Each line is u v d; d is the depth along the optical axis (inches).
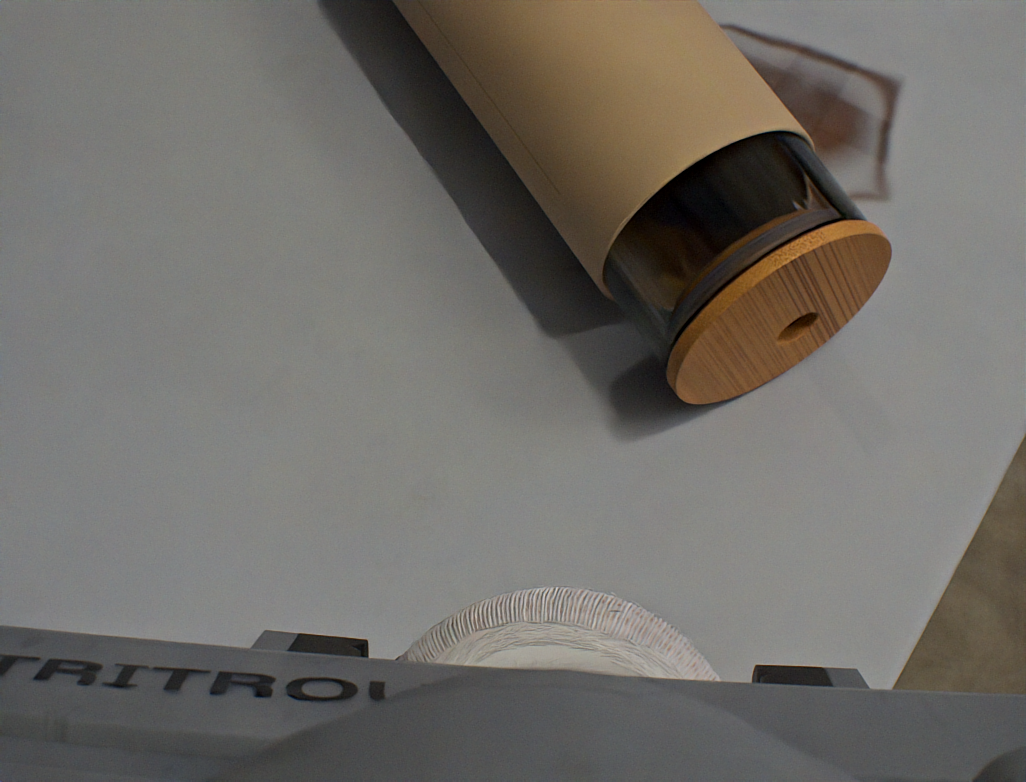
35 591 18.73
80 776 6.01
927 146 21.60
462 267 20.66
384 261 20.68
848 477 19.53
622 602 9.35
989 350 20.30
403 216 20.97
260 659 7.78
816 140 21.55
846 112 21.76
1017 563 55.26
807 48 22.25
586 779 3.85
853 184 21.31
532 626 9.09
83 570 18.85
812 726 7.23
